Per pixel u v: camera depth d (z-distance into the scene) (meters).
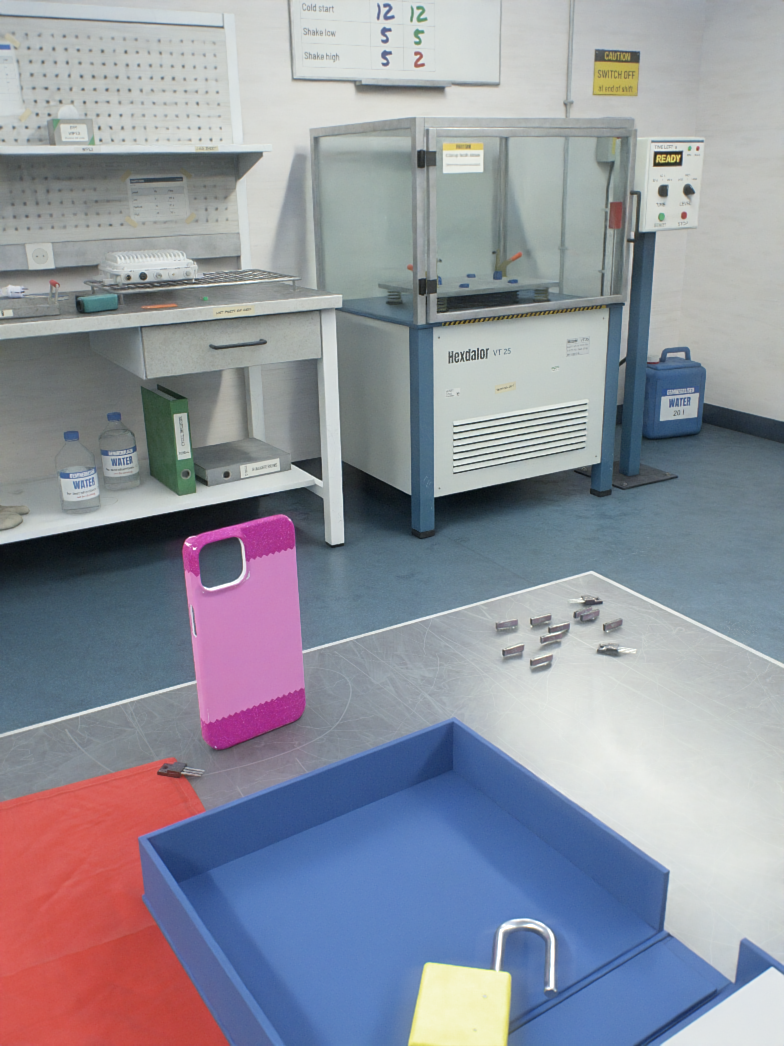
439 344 3.159
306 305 2.938
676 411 4.461
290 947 0.453
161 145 3.022
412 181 2.958
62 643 2.649
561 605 0.820
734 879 0.501
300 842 0.525
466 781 0.576
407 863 0.508
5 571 3.148
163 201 3.303
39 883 0.508
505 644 0.755
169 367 2.805
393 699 0.680
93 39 3.054
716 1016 0.376
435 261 3.027
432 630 0.781
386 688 0.694
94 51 3.065
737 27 4.192
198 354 2.838
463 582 2.984
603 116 4.208
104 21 3.118
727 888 0.495
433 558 3.174
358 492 3.850
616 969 0.437
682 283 4.730
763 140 4.187
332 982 0.433
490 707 0.667
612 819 0.549
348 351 3.560
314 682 0.705
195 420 3.667
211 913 0.475
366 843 0.523
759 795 0.567
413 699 0.679
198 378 3.625
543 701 0.673
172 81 3.208
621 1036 0.403
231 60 3.285
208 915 0.474
